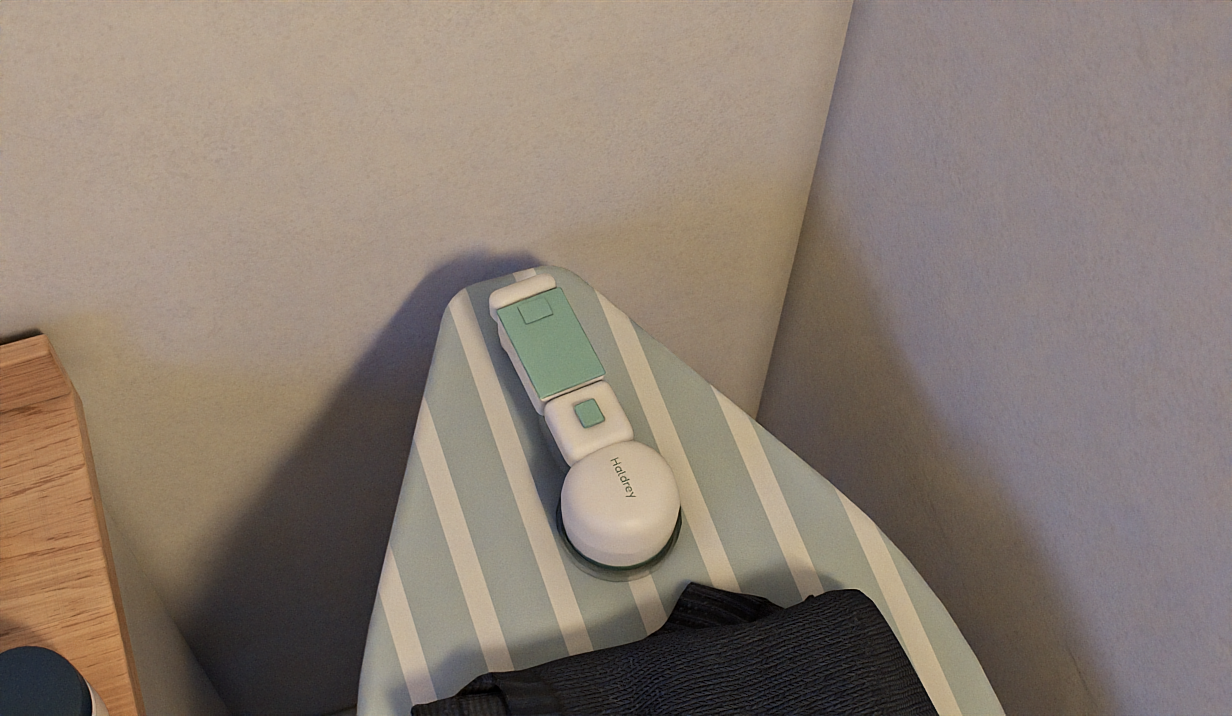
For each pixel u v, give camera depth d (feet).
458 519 2.740
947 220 2.755
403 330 3.331
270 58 2.500
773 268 3.642
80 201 2.629
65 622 2.697
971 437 2.912
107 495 3.493
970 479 2.969
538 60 2.733
